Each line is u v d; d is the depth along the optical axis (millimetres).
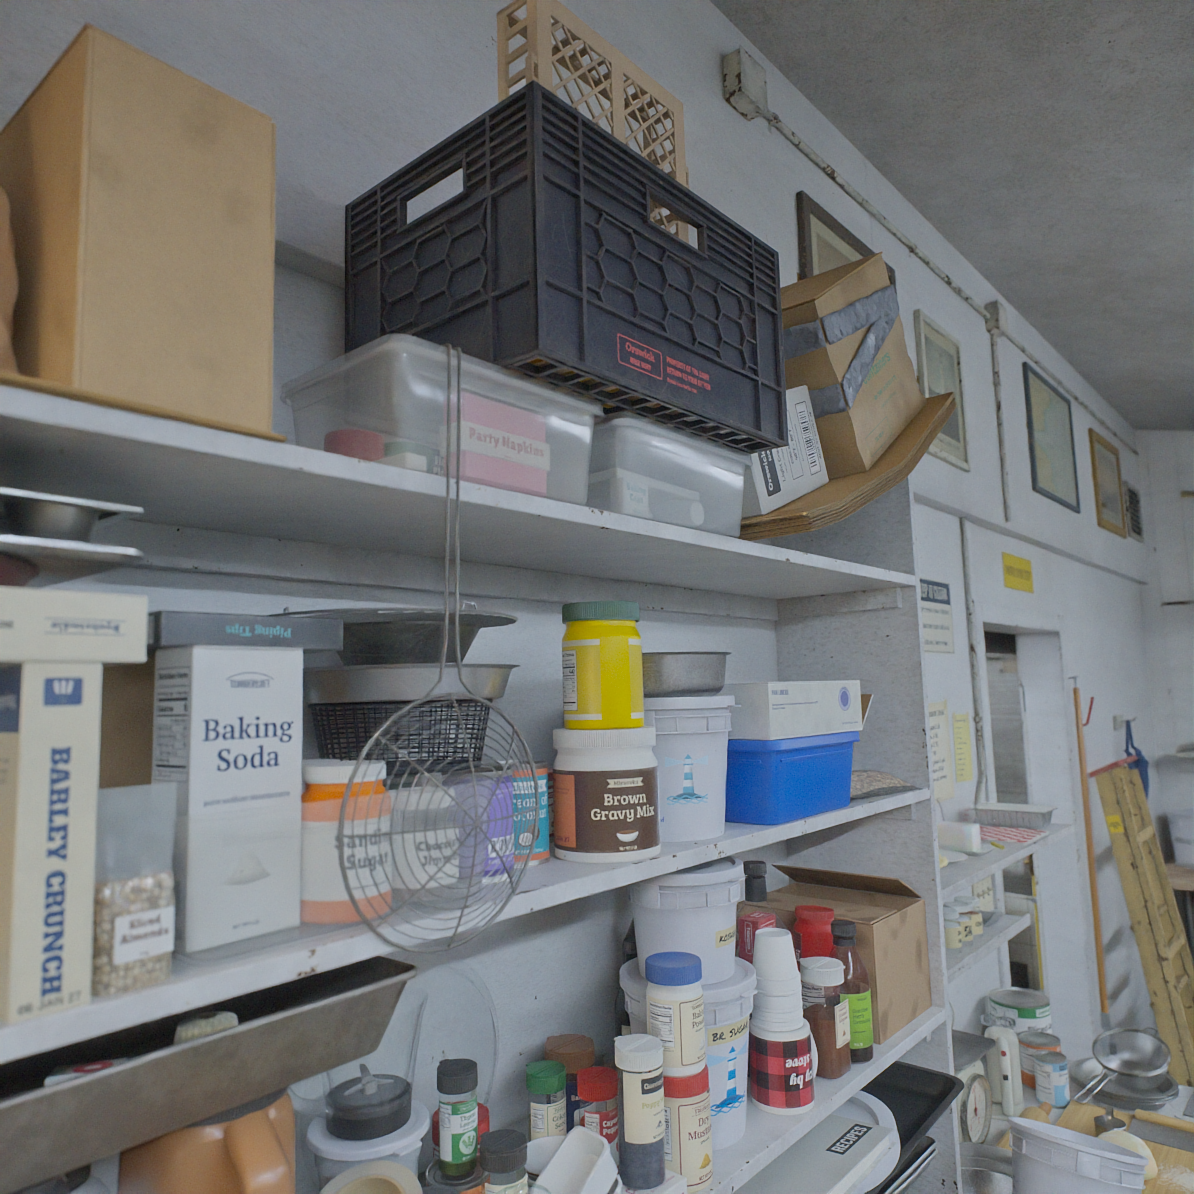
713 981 1172
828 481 1471
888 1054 1423
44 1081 708
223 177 699
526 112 884
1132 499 4841
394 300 1015
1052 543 3496
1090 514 4051
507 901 841
